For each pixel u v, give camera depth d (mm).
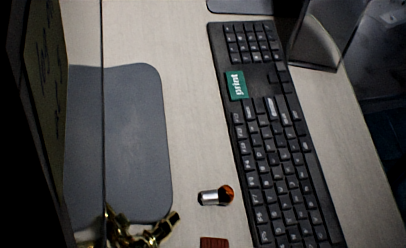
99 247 270
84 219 177
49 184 89
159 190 509
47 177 87
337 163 587
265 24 683
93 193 236
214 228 507
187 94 606
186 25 679
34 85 76
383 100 749
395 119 1674
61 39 115
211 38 658
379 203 564
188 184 532
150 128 553
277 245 491
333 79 670
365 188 573
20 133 72
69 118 140
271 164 546
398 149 1597
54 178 94
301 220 519
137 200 498
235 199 532
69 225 119
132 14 671
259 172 538
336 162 587
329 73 675
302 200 526
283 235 504
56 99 102
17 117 69
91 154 233
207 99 608
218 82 628
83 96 197
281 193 527
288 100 607
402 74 774
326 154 592
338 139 609
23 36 70
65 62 122
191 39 664
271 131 582
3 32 59
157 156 533
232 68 630
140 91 582
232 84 603
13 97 65
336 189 564
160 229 471
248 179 529
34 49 77
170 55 640
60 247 111
